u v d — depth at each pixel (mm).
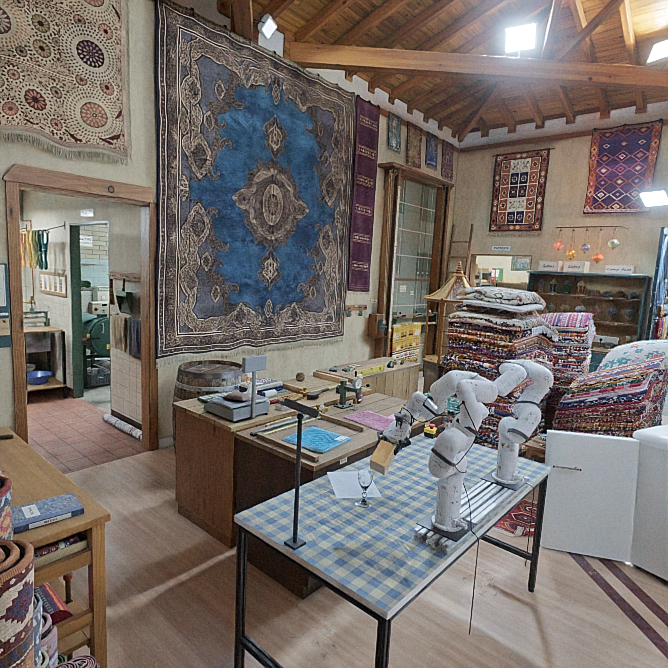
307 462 2451
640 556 2968
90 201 5293
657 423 4893
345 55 5160
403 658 2210
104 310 6500
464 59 5209
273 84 4981
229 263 4856
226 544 3018
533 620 2499
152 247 4225
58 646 1697
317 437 2785
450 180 8146
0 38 3173
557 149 7283
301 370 5947
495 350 3859
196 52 4269
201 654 2175
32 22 3311
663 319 6130
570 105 6922
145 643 2222
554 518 3145
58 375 6324
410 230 7447
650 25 5368
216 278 4753
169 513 3382
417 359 7745
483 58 5214
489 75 5262
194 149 4372
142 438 4545
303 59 5151
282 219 5327
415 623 2435
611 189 6795
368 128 6285
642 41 5600
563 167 7245
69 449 4421
